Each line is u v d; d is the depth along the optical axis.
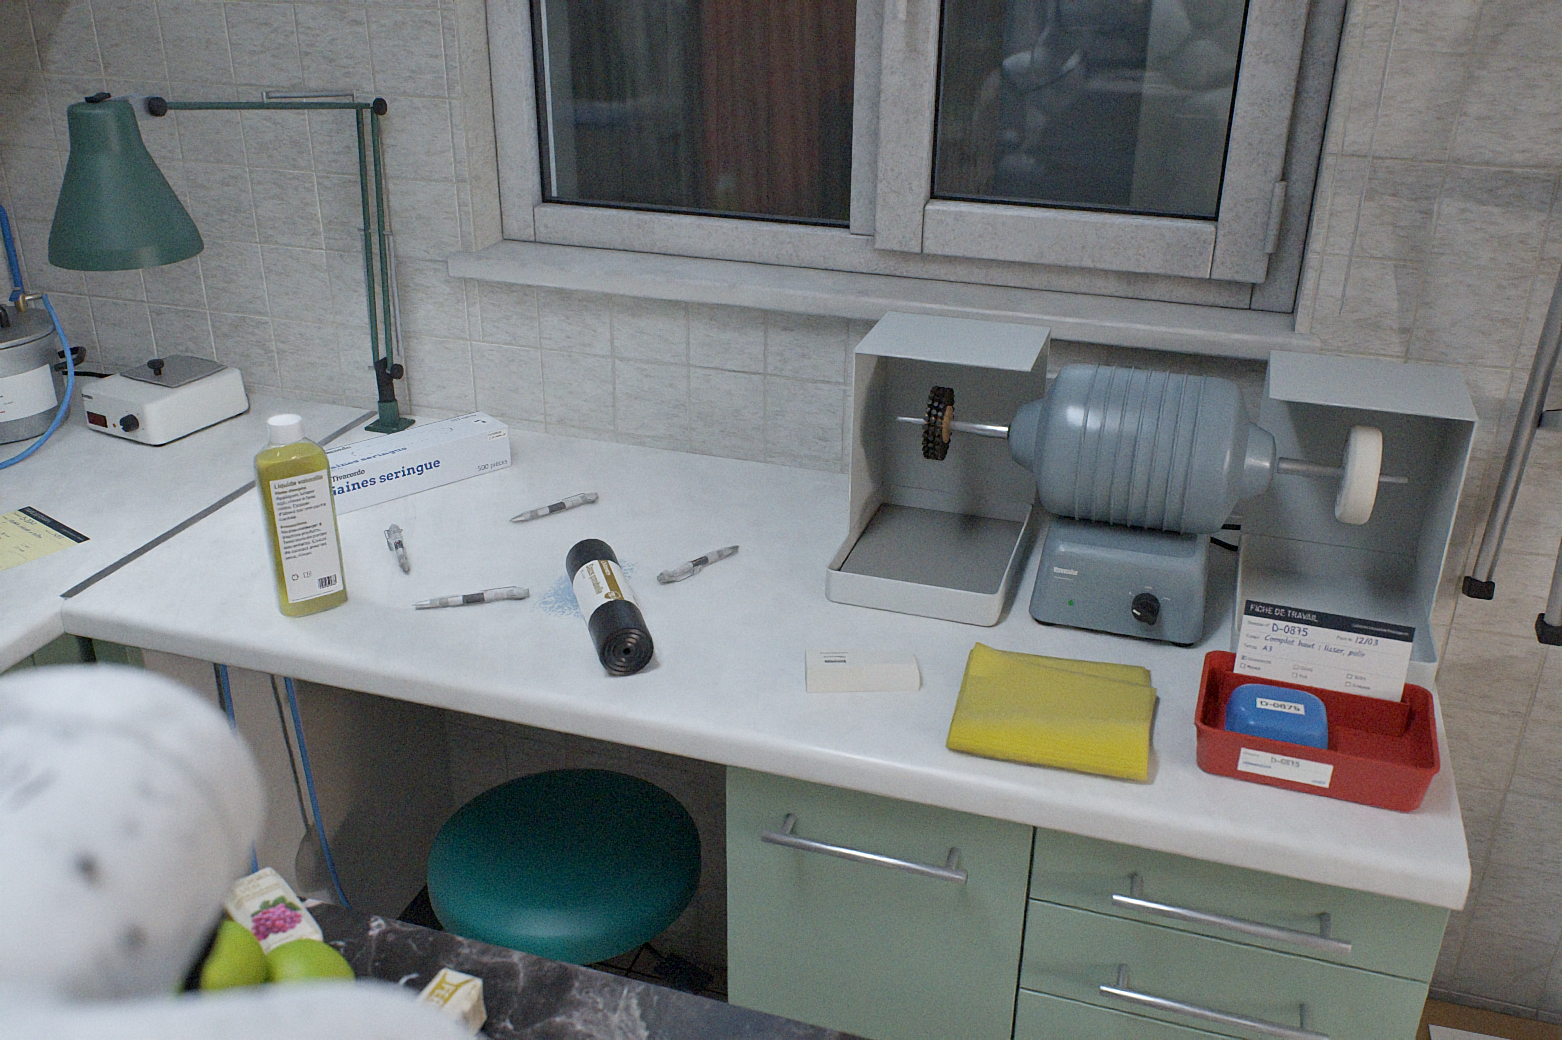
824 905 1.377
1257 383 1.627
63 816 0.353
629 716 1.321
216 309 2.050
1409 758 1.254
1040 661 1.391
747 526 1.691
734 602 1.517
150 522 1.683
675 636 1.448
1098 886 1.268
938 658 1.414
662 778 2.151
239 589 1.531
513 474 1.827
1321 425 1.522
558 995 1.054
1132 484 1.399
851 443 1.536
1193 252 1.641
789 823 1.329
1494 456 1.579
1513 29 1.406
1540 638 1.388
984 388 1.624
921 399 1.653
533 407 1.949
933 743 1.277
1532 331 1.514
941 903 1.331
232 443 1.914
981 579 1.535
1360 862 1.143
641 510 1.730
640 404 1.894
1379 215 1.514
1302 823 1.175
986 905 1.316
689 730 1.304
